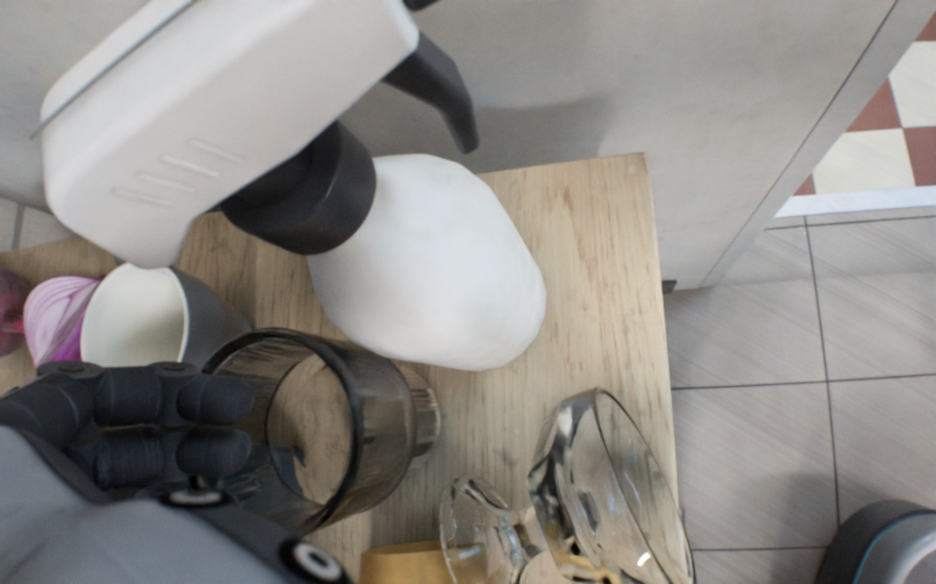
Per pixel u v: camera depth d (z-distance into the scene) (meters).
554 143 0.427
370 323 0.174
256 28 0.073
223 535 0.052
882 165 0.962
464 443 0.289
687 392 0.996
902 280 0.920
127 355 0.304
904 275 0.920
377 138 0.412
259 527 0.055
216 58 0.074
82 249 0.398
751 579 0.908
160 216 0.102
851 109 0.368
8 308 0.355
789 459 0.926
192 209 0.105
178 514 0.054
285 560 0.050
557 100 0.364
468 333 0.186
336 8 0.073
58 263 0.404
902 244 0.930
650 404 0.267
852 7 0.261
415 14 0.277
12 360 0.403
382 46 0.084
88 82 0.080
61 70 0.299
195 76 0.076
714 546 0.936
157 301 0.314
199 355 0.270
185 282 0.272
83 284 0.333
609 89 0.351
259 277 0.345
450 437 0.292
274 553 0.052
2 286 0.360
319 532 0.303
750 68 0.324
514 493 0.277
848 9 0.263
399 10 0.079
